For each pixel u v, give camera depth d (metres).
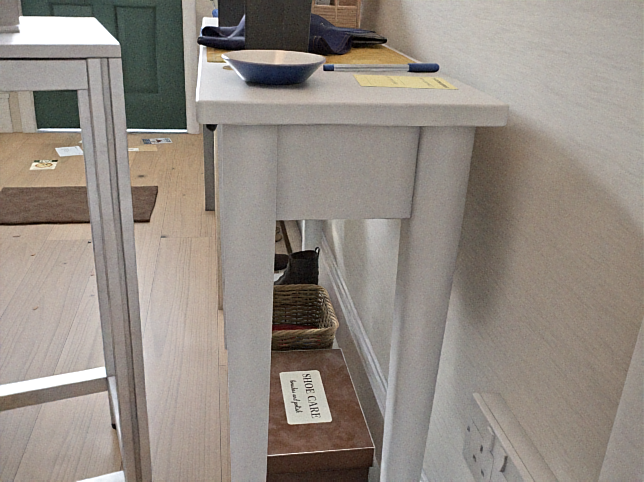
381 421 1.147
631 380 0.454
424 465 0.969
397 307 0.758
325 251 1.727
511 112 0.663
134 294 0.900
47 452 1.273
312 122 0.592
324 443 0.919
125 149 0.820
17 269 1.994
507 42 0.669
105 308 1.224
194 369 1.553
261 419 0.749
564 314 0.571
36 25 0.916
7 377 1.489
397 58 0.886
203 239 2.276
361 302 1.365
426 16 0.918
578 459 0.553
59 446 1.290
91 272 2.000
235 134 0.608
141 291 1.902
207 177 2.479
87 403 1.417
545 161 0.598
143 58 3.464
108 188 0.830
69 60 0.758
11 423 1.345
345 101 0.594
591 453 0.534
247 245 0.656
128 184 0.838
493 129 0.707
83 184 2.756
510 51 0.663
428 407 0.783
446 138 0.645
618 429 0.469
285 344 1.271
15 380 1.480
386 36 1.128
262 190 0.635
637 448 0.449
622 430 0.465
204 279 1.992
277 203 0.660
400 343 0.750
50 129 3.561
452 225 0.685
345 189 0.666
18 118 3.474
